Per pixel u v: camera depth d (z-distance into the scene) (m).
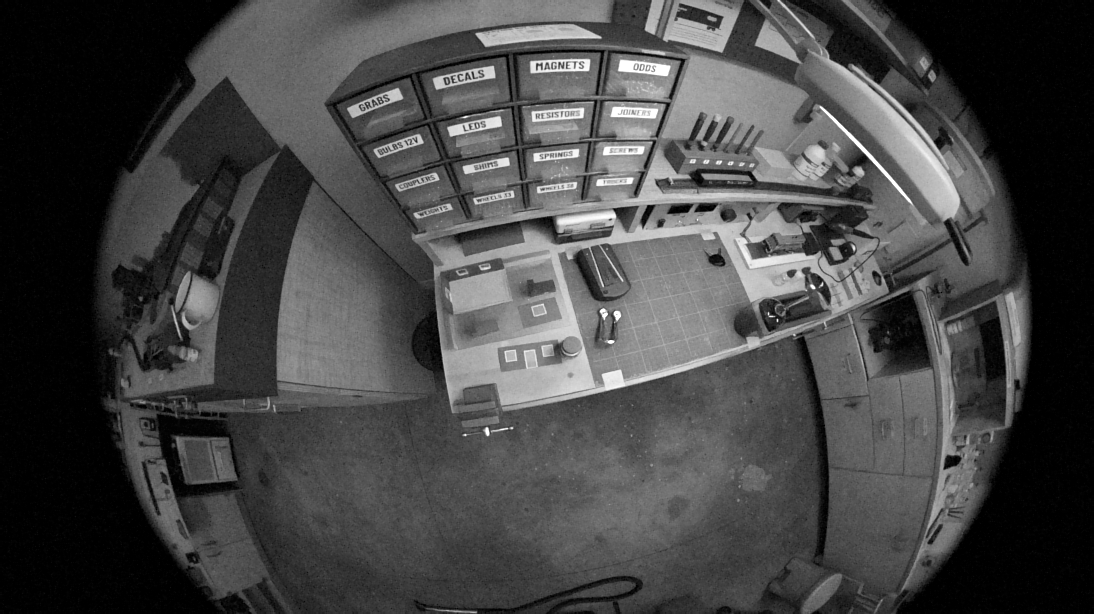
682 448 1.175
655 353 0.528
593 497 1.100
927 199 0.055
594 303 0.556
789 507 1.029
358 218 0.762
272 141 0.343
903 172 0.060
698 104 0.580
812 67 0.077
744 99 0.542
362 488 1.043
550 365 0.519
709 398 1.251
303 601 0.579
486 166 0.341
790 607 0.682
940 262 0.532
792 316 0.528
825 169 0.498
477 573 0.932
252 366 0.306
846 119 0.074
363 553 0.897
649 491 1.108
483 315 0.542
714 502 1.077
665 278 0.578
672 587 0.902
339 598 0.702
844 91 0.064
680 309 0.558
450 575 0.913
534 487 1.111
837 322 0.748
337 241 0.662
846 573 0.497
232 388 0.245
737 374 1.289
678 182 0.493
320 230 0.577
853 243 0.588
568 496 1.100
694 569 0.939
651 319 0.549
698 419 1.219
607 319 0.547
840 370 0.999
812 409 1.220
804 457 1.129
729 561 0.939
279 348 0.393
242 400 0.455
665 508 1.077
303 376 0.450
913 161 0.050
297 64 0.209
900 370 0.654
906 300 0.816
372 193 0.685
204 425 0.964
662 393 1.259
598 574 0.952
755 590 0.824
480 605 0.847
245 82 0.154
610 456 1.164
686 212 0.559
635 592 0.879
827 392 1.090
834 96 0.072
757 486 1.092
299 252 0.489
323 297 0.578
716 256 0.587
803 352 1.331
